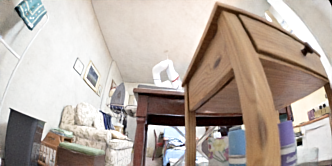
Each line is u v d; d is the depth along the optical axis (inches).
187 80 16.16
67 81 62.56
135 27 97.38
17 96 27.74
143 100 20.59
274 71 6.17
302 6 31.41
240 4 66.78
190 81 15.59
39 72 39.82
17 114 19.94
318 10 21.13
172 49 120.63
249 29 5.88
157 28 97.87
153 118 33.56
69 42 59.55
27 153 18.69
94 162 32.07
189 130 14.01
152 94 20.79
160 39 109.32
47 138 36.99
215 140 11.01
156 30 99.91
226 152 9.95
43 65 41.95
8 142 15.38
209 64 9.86
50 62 46.56
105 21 90.39
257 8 65.09
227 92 9.58
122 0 73.86
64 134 45.80
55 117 51.67
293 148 4.67
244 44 5.41
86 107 62.39
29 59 32.93
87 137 52.78
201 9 77.64
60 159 30.19
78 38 68.00
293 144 4.79
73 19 58.05
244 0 62.94
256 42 5.38
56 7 41.26
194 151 12.90
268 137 3.33
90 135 53.01
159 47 119.11
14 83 26.15
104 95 119.56
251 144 3.88
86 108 62.05
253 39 5.54
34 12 23.97
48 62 45.12
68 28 55.71
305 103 37.75
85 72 82.88
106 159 49.28
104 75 120.59
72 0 51.44
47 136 37.37
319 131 19.59
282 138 5.47
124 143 66.68
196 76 13.26
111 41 112.46
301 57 5.72
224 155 9.91
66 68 60.48
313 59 6.21
